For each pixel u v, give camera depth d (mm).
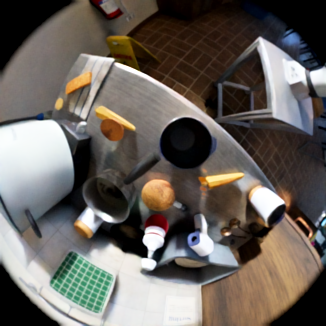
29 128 128
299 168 1046
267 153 1077
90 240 351
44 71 324
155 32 719
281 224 283
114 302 177
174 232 390
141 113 267
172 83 965
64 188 233
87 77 218
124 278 294
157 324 134
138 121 274
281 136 971
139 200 353
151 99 253
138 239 415
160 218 328
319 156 853
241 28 484
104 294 166
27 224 102
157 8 432
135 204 360
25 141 111
